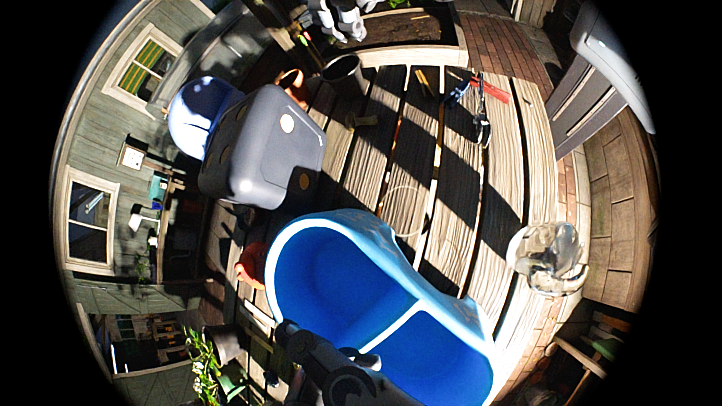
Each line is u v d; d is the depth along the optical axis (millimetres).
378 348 171
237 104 172
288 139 188
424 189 208
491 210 168
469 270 171
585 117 174
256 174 148
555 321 396
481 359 78
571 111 219
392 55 663
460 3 1224
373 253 133
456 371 115
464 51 490
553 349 319
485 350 76
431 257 185
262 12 468
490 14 1012
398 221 212
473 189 183
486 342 81
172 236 1324
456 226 182
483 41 995
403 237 204
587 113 161
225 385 168
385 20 787
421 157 219
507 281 138
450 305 114
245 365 246
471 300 146
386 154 240
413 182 216
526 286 124
